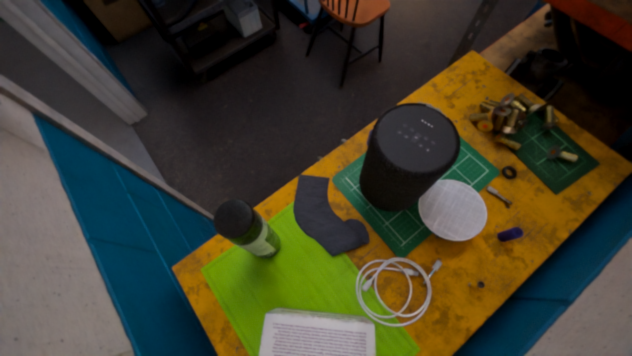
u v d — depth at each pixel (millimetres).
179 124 1934
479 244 524
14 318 295
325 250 532
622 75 794
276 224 556
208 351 610
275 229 552
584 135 599
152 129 1929
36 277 349
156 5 1702
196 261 536
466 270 507
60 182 529
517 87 654
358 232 540
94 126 1960
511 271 503
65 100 2062
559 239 520
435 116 406
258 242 398
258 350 474
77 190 558
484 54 966
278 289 509
